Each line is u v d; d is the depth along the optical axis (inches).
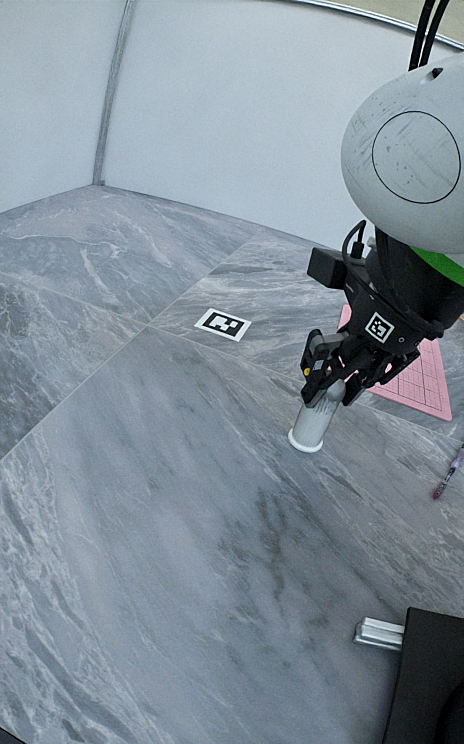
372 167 7.02
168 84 45.00
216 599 13.67
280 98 42.33
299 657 12.19
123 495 16.57
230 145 46.94
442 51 33.16
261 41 39.23
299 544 16.27
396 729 9.08
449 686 10.35
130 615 12.49
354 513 18.05
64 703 9.26
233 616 13.22
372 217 7.88
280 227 50.08
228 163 48.13
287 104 42.46
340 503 18.42
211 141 47.35
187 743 9.05
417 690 10.31
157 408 21.18
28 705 8.80
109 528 15.16
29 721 8.35
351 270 14.80
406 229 7.46
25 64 32.09
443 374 29.90
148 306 29.11
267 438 21.03
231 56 41.18
